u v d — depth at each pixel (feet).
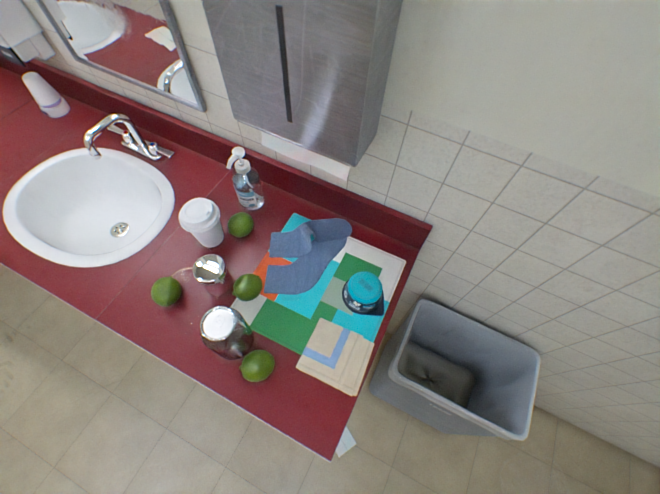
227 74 1.881
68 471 4.193
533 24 1.340
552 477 4.382
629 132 1.486
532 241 2.281
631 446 4.344
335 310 2.561
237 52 1.721
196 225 2.453
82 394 4.638
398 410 4.708
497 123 1.734
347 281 2.680
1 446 4.295
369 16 1.278
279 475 4.266
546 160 1.771
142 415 4.540
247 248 2.812
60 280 2.597
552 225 2.093
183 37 2.279
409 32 1.581
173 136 3.291
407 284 3.646
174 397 4.669
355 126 1.748
